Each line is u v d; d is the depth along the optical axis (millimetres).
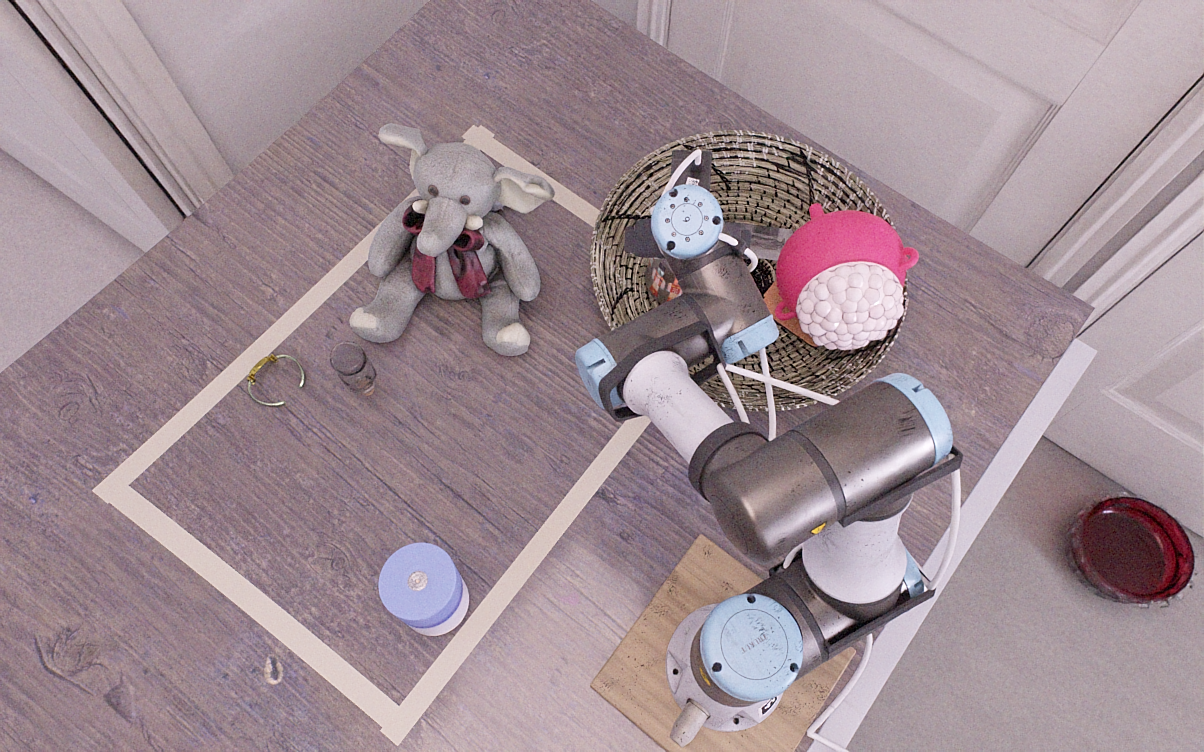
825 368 1114
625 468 1088
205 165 1413
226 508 1060
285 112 1501
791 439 658
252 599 1023
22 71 1291
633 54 1315
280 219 1202
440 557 917
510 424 1105
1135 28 1159
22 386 1110
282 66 1438
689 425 713
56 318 1956
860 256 1020
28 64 1247
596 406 1116
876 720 1698
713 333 796
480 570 1039
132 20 1178
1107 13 1175
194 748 969
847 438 648
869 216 1047
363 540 1050
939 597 1782
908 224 1221
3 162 2089
